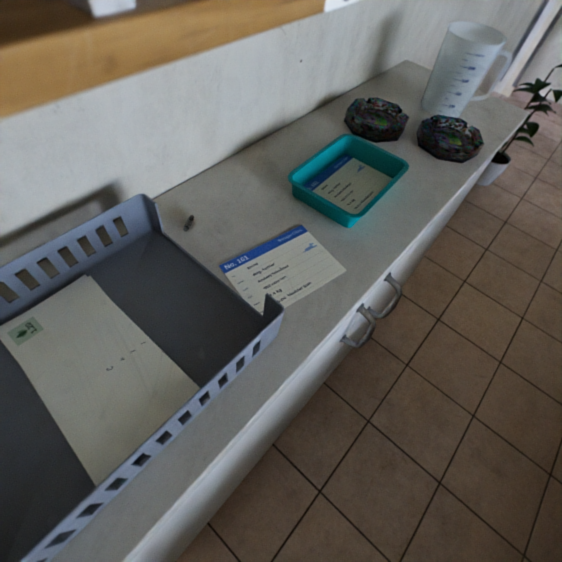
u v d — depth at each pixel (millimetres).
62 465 304
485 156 660
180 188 531
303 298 434
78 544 277
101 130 392
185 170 531
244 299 424
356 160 607
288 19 165
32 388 339
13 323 372
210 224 493
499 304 1578
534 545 1052
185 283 425
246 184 550
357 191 558
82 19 108
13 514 281
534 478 1163
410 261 860
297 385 568
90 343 367
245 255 464
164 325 390
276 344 394
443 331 1467
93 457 307
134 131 425
